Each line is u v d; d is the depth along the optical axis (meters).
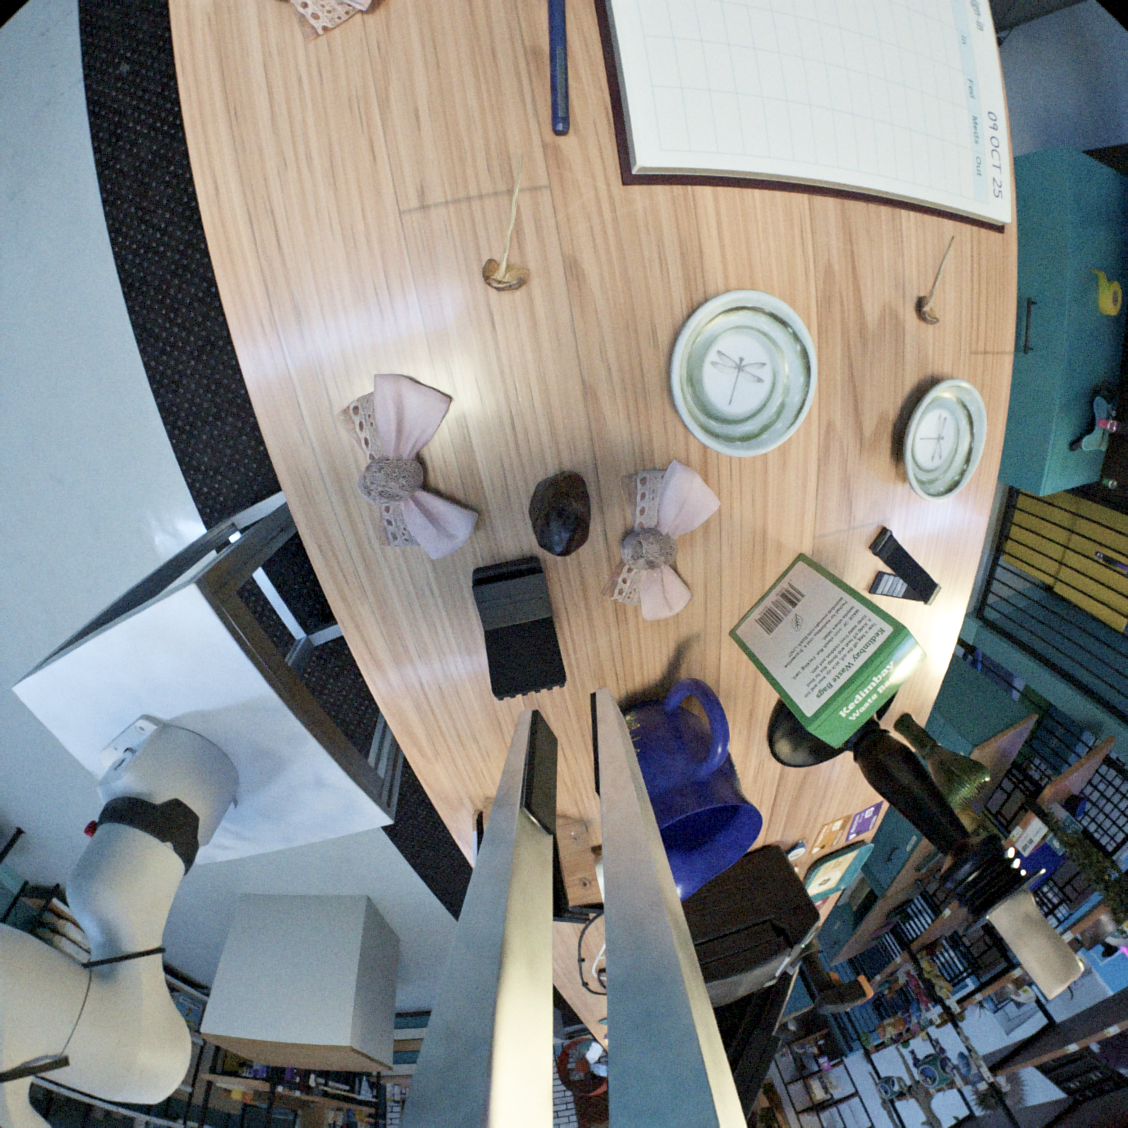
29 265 0.673
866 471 0.299
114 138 0.602
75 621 1.132
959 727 1.448
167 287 0.816
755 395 0.254
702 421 0.253
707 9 0.145
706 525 0.298
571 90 0.172
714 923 0.443
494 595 0.273
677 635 0.335
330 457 0.240
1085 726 1.172
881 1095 1.591
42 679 0.392
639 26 0.148
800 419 0.250
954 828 0.253
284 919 1.814
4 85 0.405
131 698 0.426
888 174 0.194
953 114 0.174
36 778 1.386
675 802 0.256
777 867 0.487
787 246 0.223
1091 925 0.800
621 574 0.296
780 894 0.455
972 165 0.191
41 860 1.656
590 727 0.363
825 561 0.329
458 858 1.925
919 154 0.188
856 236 0.223
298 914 1.850
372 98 0.159
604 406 0.254
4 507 0.921
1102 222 0.612
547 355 0.236
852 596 0.264
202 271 0.823
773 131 0.181
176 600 0.388
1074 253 0.650
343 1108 1.852
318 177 0.173
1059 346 0.776
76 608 1.114
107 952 0.251
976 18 0.136
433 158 0.180
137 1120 1.363
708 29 0.151
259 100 0.146
